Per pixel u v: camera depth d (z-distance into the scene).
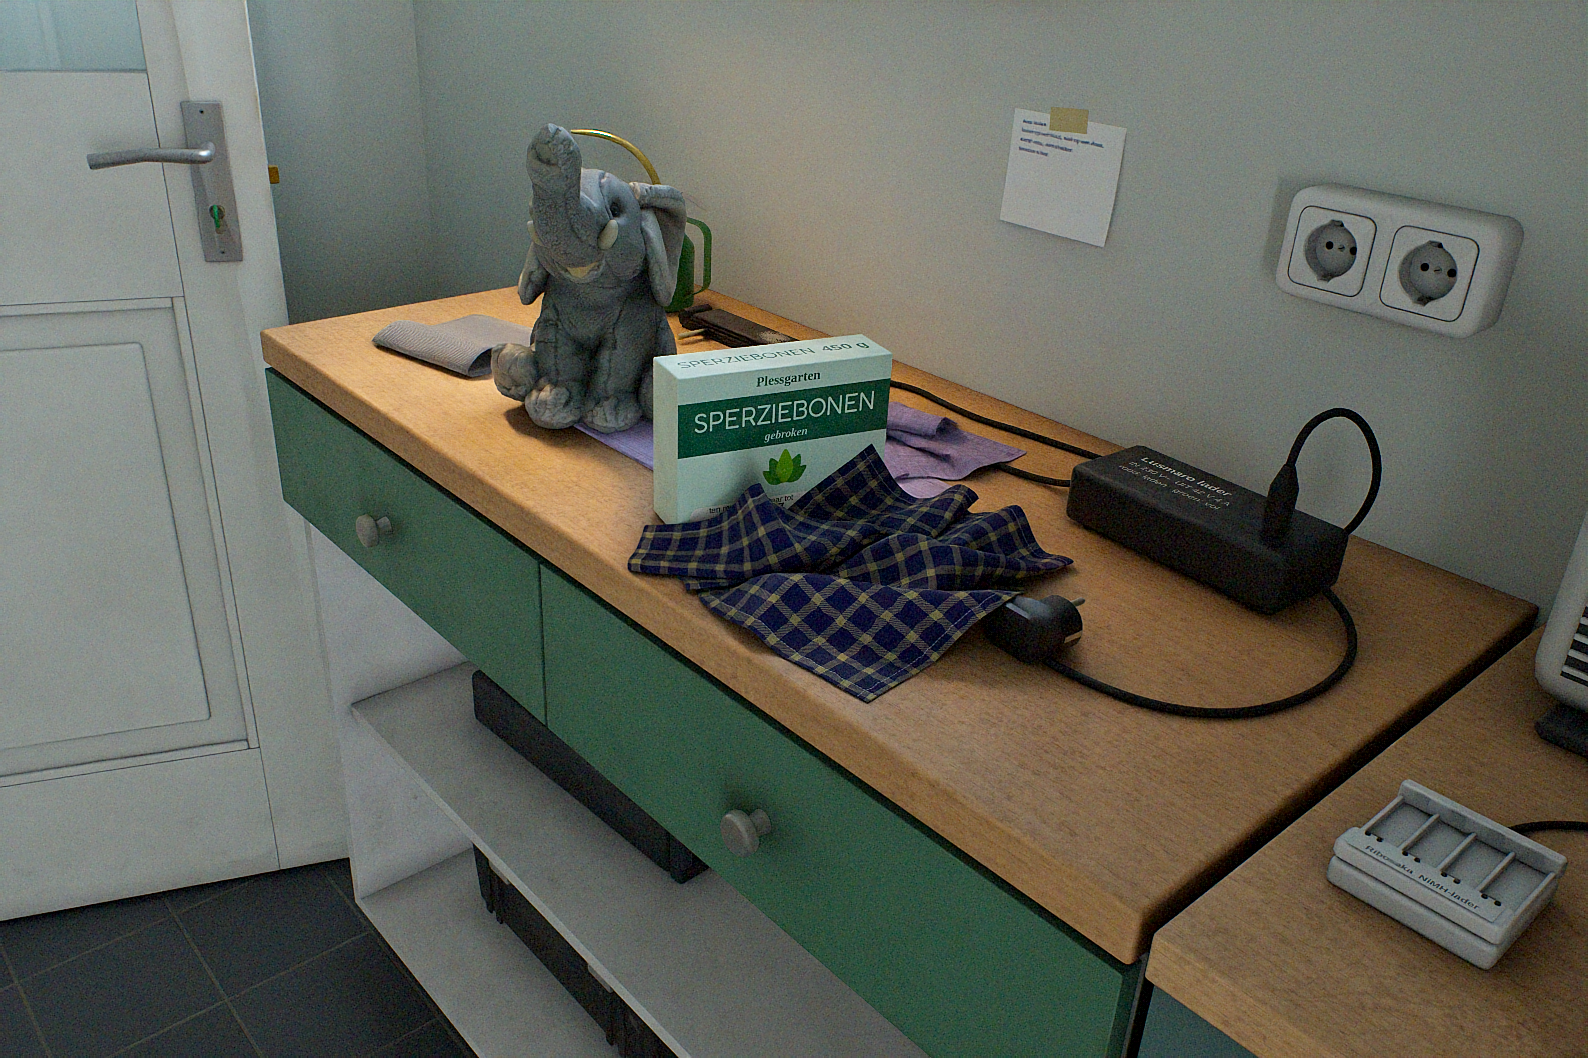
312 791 1.854
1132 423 1.150
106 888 1.812
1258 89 0.981
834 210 1.364
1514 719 0.788
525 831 1.377
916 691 0.788
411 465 1.158
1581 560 0.742
